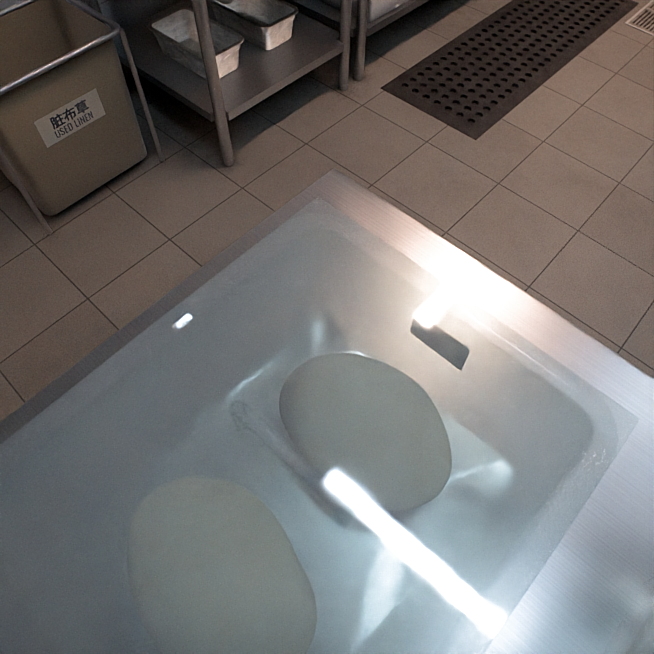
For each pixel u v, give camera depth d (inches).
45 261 61.89
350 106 76.82
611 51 85.34
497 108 76.16
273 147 72.11
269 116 75.60
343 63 74.79
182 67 68.90
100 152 63.33
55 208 63.41
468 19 89.84
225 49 64.26
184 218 65.34
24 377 53.98
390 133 73.69
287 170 69.74
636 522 14.73
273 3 71.30
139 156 68.32
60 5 59.74
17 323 57.40
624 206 66.74
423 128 74.31
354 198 21.27
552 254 62.52
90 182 64.98
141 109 76.62
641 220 65.51
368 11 72.90
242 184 68.39
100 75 56.94
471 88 78.58
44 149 57.43
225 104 64.70
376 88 79.14
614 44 86.47
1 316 57.87
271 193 67.54
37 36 60.65
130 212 65.90
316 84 79.62
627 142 73.28
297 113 75.95
